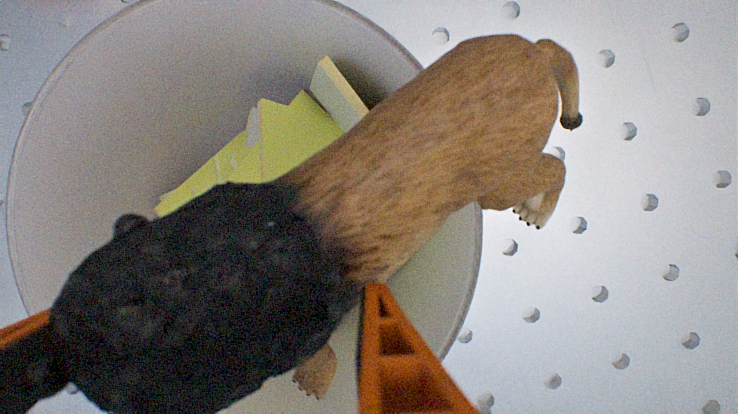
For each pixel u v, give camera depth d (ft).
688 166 1.144
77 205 0.744
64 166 0.710
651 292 1.177
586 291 1.187
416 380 0.222
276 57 0.788
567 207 1.171
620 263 1.176
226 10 0.651
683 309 1.176
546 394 1.218
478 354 1.219
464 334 1.257
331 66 0.649
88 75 0.666
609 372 1.202
